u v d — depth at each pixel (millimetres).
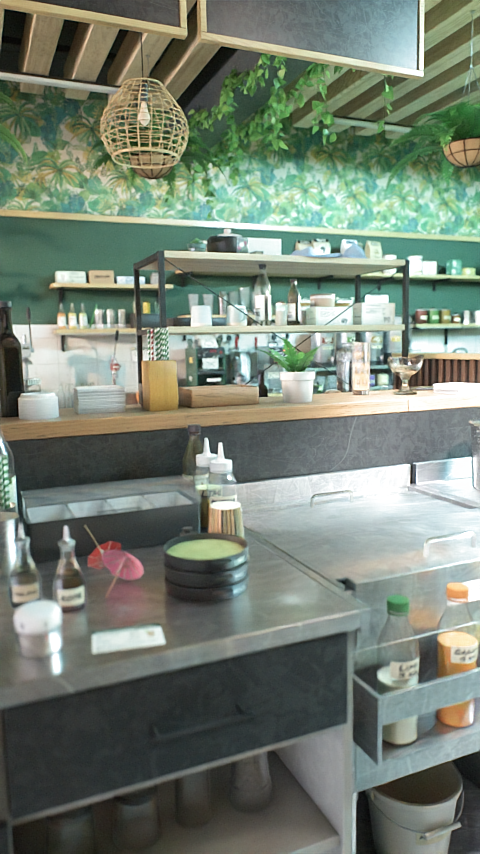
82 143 4890
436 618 1192
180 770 909
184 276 5256
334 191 5777
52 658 864
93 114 4898
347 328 3103
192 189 5264
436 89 4243
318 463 1757
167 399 1659
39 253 4857
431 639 1189
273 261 2928
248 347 5406
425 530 1418
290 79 3611
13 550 1186
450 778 1472
